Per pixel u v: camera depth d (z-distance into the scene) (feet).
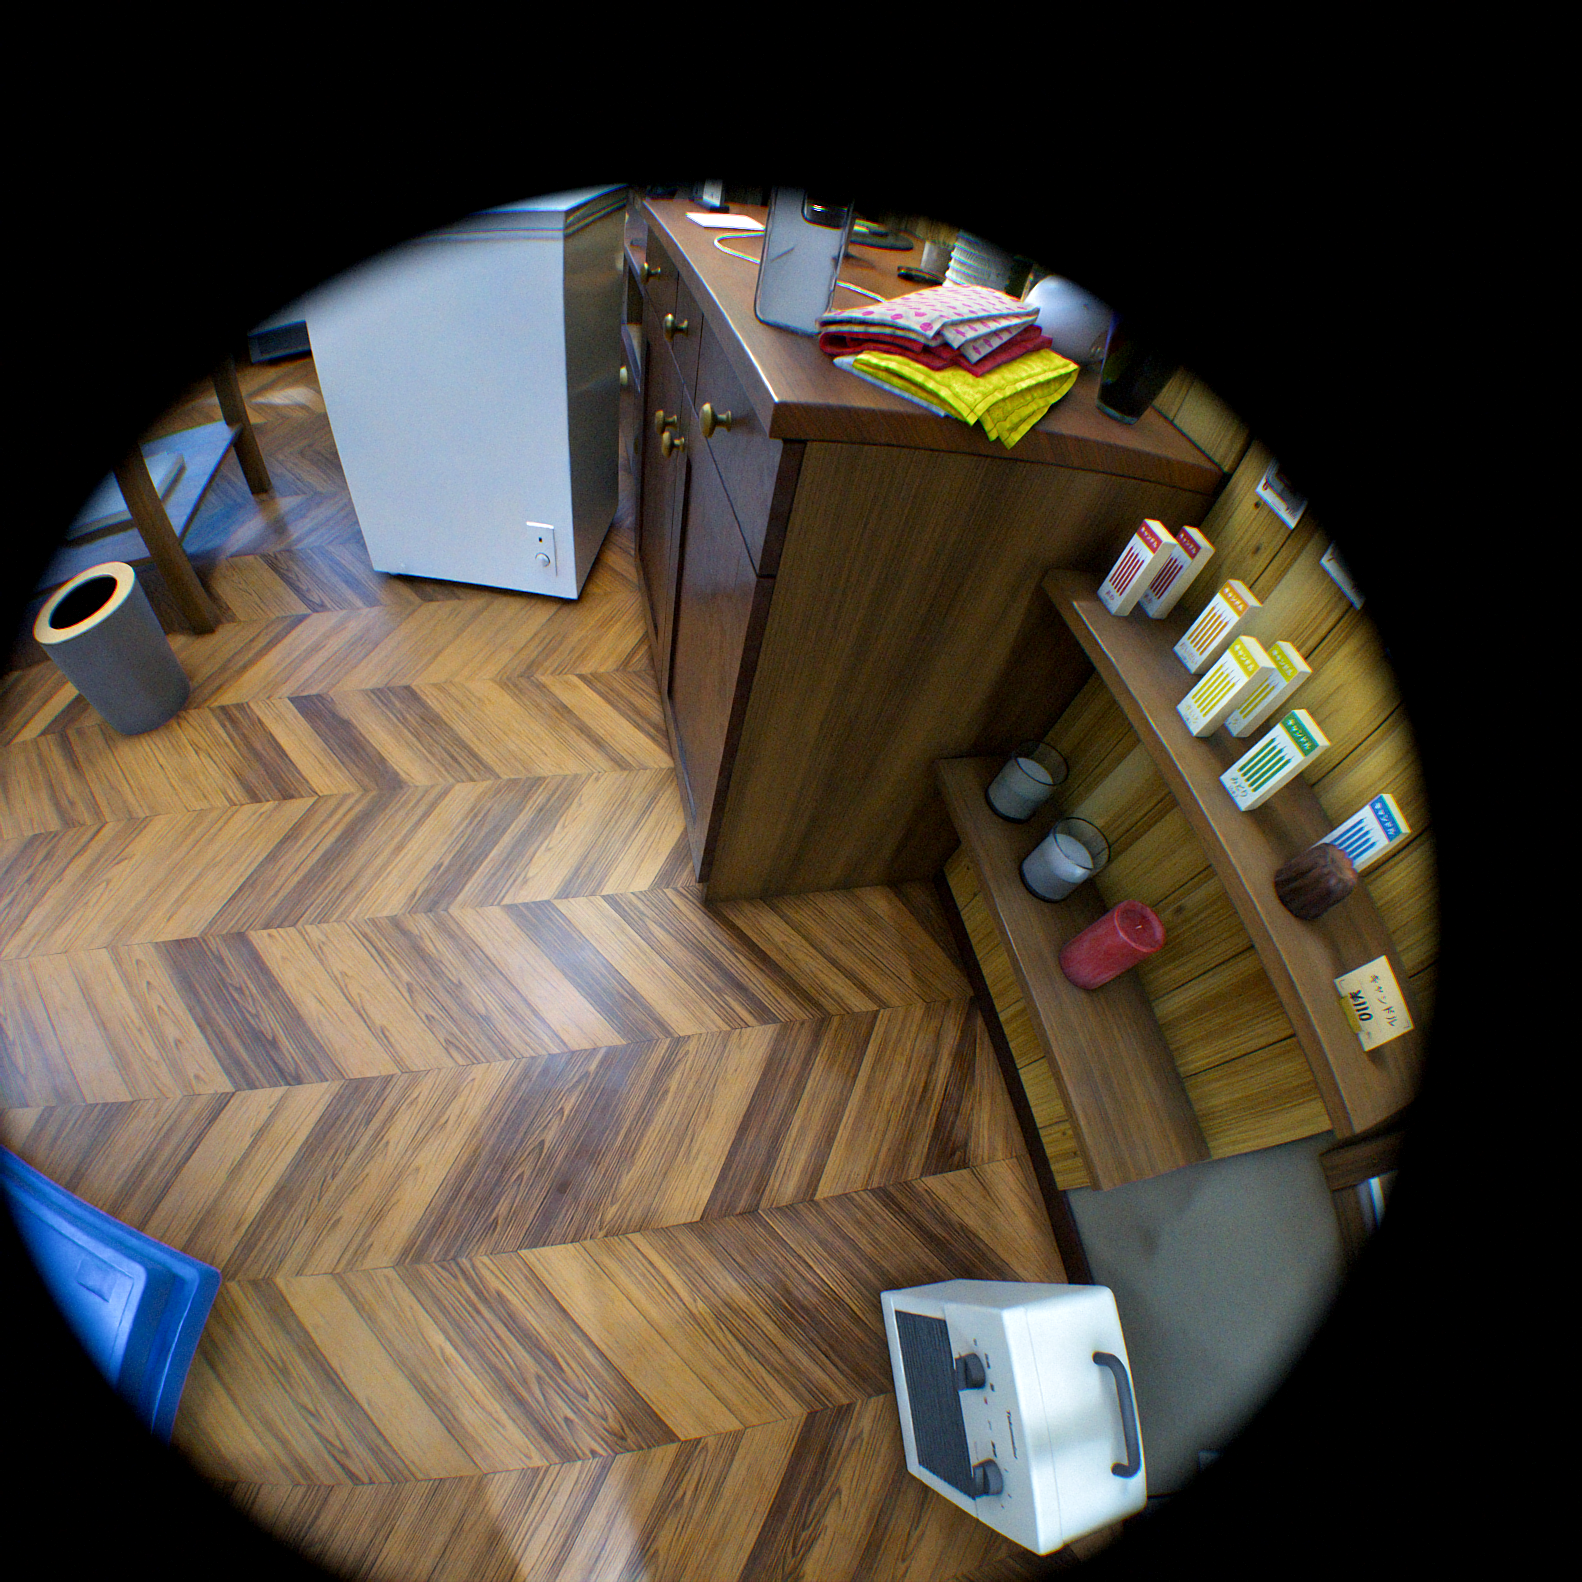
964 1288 2.774
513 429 4.012
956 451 1.762
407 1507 2.541
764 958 3.974
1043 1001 2.554
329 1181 3.157
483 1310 2.977
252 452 5.354
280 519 5.552
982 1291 2.580
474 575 5.103
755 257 2.308
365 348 3.561
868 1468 2.807
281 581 5.139
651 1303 3.071
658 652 4.417
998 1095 3.723
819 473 1.781
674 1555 2.571
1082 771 2.855
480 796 4.308
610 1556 2.545
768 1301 3.124
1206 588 2.071
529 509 4.530
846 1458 2.823
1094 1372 1.984
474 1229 3.139
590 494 4.857
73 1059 3.240
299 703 4.535
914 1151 3.531
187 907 3.736
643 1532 2.608
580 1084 3.519
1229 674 1.678
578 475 4.437
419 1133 3.317
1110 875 2.763
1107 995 2.596
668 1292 3.101
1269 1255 2.093
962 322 1.601
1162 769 1.825
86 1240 2.125
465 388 3.789
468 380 3.741
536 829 4.234
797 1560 2.596
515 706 4.698
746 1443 2.823
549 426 3.971
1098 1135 2.321
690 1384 2.922
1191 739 1.827
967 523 1.990
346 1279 2.962
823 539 1.984
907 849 3.913
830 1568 2.585
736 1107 3.547
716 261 2.217
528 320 3.386
